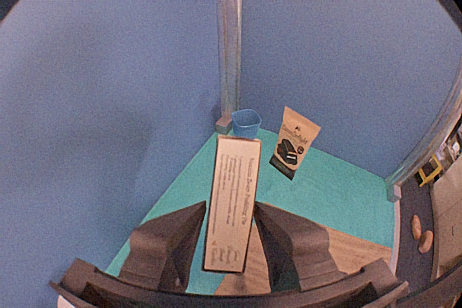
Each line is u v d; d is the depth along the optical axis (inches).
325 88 12.63
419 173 42.93
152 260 2.32
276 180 15.44
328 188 14.49
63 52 3.71
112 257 10.19
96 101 6.32
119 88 7.23
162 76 9.56
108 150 8.01
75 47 4.10
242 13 11.19
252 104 18.25
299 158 12.53
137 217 12.18
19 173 3.28
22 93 2.71
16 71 2.05
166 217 3.52
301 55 11.72
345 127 13.96
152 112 10.13
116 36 5.57
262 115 18.65
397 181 11.89
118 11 4.82
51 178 5.02
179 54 9.91
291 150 12.75
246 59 14.60
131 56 6.94
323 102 13.67
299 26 9.93
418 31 3.60
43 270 4.00
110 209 9.25
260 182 15.37
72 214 6.46
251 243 11.49
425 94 6.29
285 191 14.63
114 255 10.39
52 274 4.60
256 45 13.05
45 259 4.36
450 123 4.48
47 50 2.98
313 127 10.39
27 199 3.72
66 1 2.36
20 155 3.26
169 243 2.59
